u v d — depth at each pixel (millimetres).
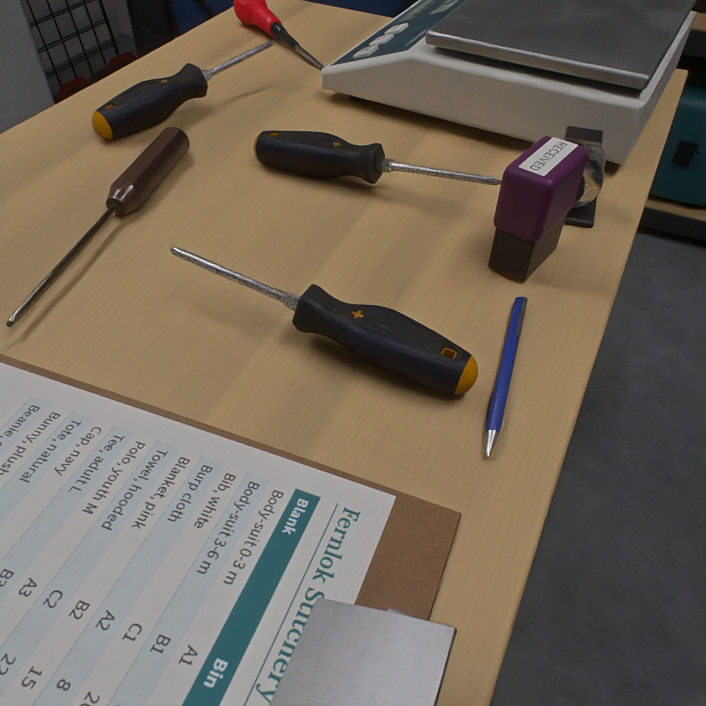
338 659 277
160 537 324
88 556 317
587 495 1226
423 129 635
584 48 557
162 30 2318
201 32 793
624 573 1121
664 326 1554
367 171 528
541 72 569
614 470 1266
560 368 415
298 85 698
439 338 388
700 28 1452
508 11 616
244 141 612
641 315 1580
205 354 418
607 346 1504
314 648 285
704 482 1252
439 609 306
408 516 336
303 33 798
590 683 998
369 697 261
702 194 1686
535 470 361
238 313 446
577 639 1043
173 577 310
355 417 384
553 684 996
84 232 507
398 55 605
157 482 346
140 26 2349
